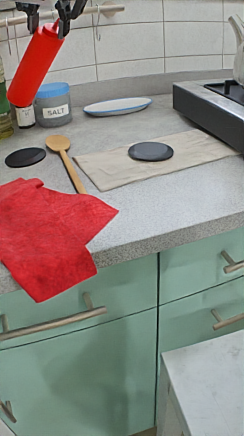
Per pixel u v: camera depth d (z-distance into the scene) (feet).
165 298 1.942
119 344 2.039
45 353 1.860
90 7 2.435
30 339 1.756
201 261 1.878
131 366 2.231
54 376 2.014
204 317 2.201
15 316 1.631
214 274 1.984
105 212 1.602
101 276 1.679
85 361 2.025
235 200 1.661
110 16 2.671
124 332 1.987
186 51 3.076
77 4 1.542
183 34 2.968
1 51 2.529
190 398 1.256
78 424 2.513
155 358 2.276
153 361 2.291
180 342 2.270
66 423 2.441
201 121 2.329
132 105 2.888
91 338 1.917
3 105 2.357
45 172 1.996
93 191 1.791
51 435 2.501
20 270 1.317
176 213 1.597
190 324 2.186
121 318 1.909
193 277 1.928
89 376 2.136
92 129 2.505
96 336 1.921
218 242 1.845
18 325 1.671
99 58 2.858
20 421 2.222
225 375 1.327
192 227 1.527
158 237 1.488
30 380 1.962
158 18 2.810
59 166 2.046
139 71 3.046
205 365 1.379
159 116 2.667
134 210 1.634
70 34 2.652
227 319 2.101
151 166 1.962
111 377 2.230
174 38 2.966
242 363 1.365
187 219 1.556
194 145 2.180
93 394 2.291
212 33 3.046
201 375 1.340
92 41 2.750
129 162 2.015
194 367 1.376
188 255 1.814
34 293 1.318
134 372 2.291
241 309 2.326
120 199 1.716
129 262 1.693
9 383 1.916
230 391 1.262
